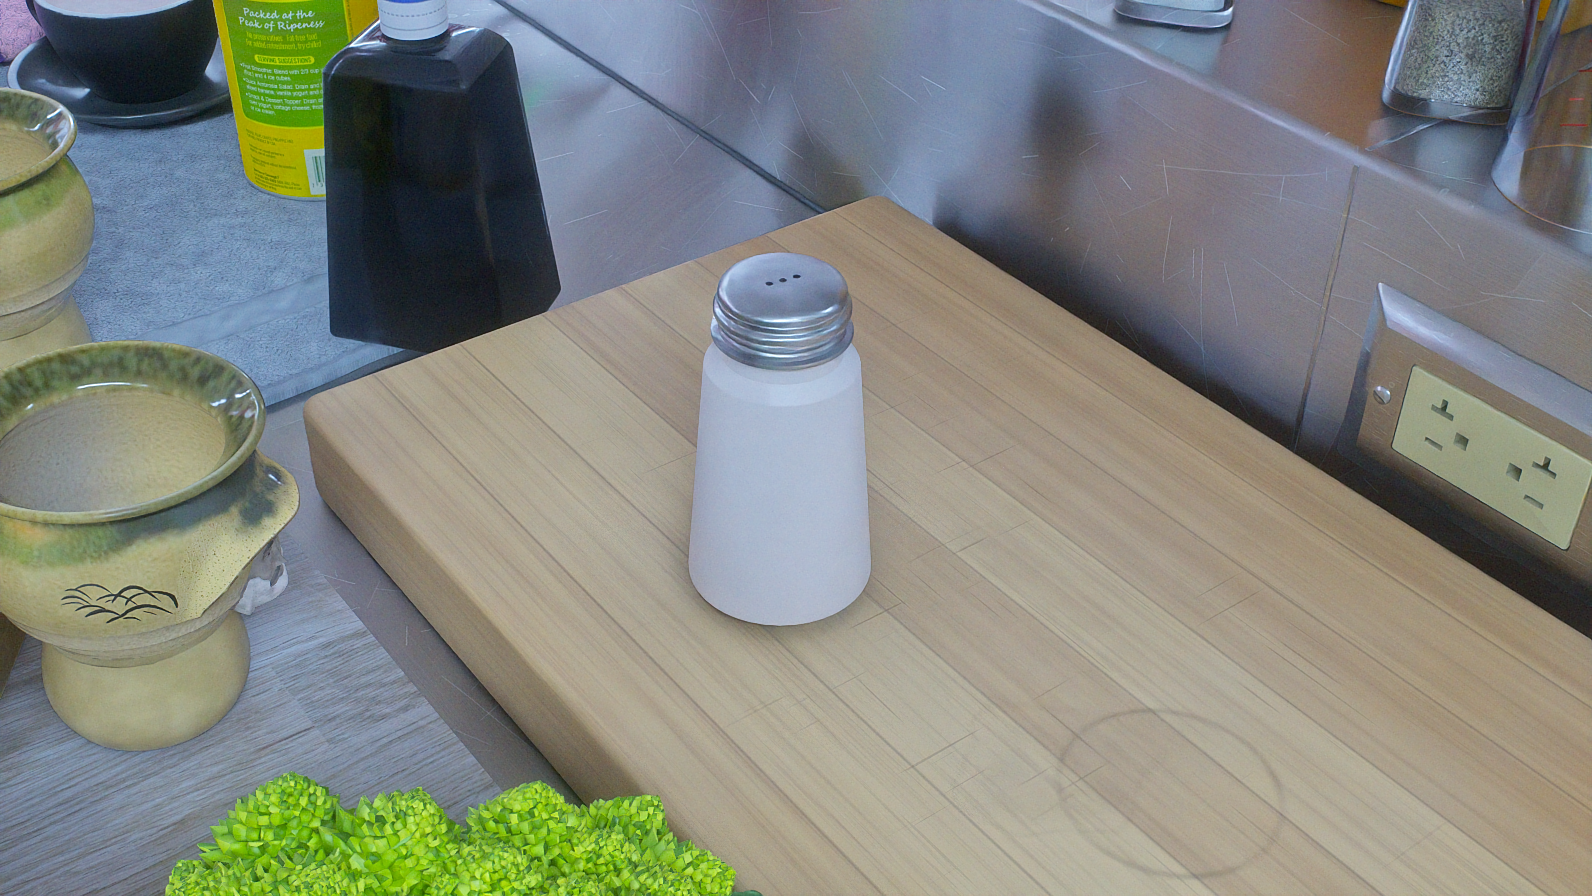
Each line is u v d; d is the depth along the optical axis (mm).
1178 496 606
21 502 552
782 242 737
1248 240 635
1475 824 491
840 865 476
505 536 583
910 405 646
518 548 578
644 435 629
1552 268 540
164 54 874
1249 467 619
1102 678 535
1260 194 623
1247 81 625
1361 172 584
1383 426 607
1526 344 557
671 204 849
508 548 578
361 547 644
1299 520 596
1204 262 656
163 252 798
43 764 557
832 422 510
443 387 650
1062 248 717
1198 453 625
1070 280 720
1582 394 545
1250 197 627
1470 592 569
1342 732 518
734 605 542
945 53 732
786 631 549
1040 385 657
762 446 509
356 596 623
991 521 593
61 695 546
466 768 559
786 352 495
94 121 861
